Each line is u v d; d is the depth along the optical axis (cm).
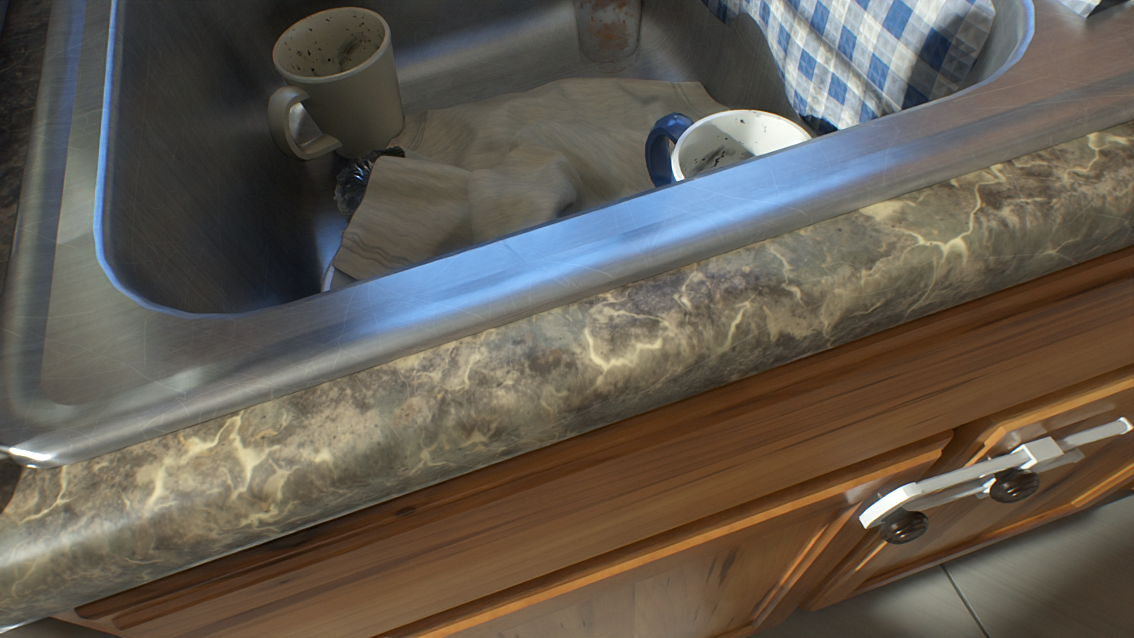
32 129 28.3
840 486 41.2
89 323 22.6
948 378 30.9
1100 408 45.1
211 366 21.1
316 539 24.9
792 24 41.6
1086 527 102.2
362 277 42.9
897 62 34.0
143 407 20.3
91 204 25.8
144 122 31.6
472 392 20.2
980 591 99.0
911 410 33.0
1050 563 100.0
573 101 55.2
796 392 26.8
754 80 48.6
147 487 19.5
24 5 35.0
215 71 45.0
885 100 35.8
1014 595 98.3
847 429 32.2
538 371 20.3
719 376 21.9
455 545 28.2
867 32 35.4
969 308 27.1
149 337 22.0
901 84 34.3
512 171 46.8
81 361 21.8
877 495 45.0
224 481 19.5
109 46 31.6
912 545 73.4
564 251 22.2
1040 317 28.3
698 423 26.5
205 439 20.1
